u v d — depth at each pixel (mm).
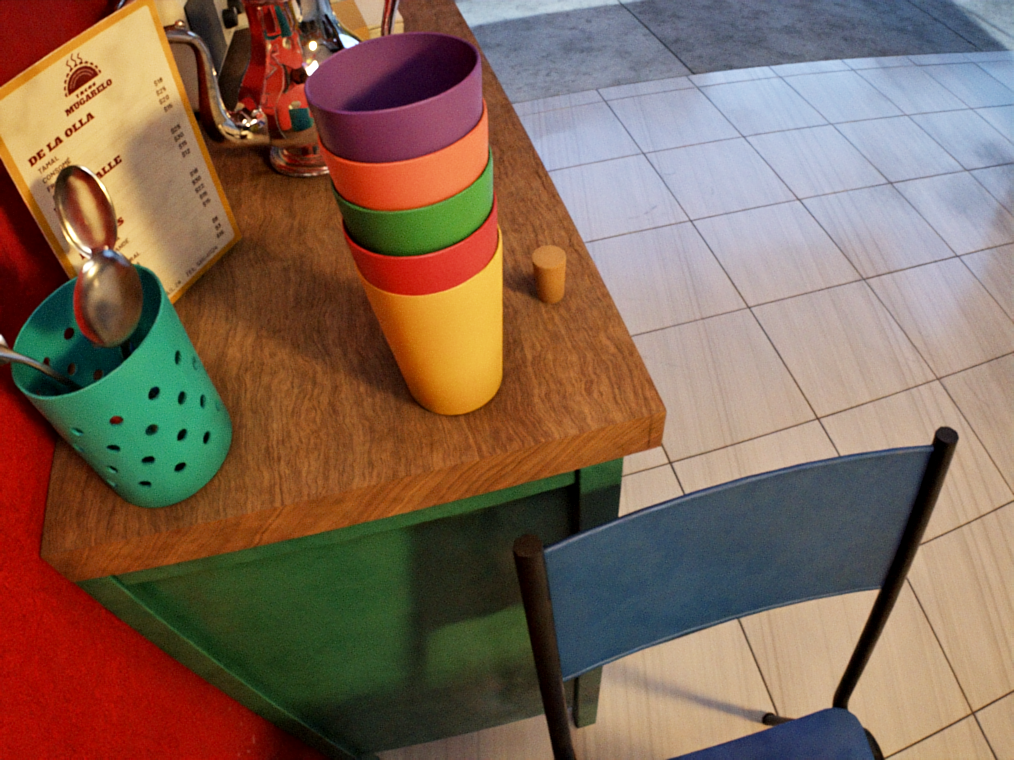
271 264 563
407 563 537
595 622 504
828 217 1856
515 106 2339
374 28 790
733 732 1052
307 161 640
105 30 397
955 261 1712
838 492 480
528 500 509
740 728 1055
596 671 838
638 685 1126
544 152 2141
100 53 401
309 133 587
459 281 358
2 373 408
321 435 449
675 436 1445
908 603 1152
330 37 569
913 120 2177
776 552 511
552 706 539
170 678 538
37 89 370
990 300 1612
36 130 381
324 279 545
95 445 361
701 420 1465
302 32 550
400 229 326
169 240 518
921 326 1577
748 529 489
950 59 2498
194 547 429
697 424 1459
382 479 424
